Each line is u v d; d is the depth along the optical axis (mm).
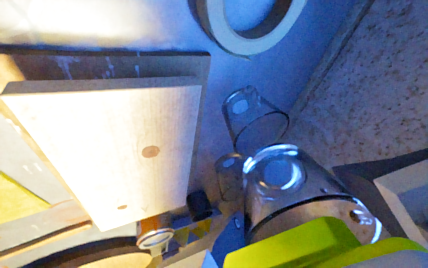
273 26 212
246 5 204
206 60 218
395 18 227
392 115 239
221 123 328
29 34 154
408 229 64
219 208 640
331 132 315
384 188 63
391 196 61
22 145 216
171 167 266
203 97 255
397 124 236
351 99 280
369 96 259
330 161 324
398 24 225
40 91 140
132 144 207
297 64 299
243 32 219
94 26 165
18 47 157
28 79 164
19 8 142
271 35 213
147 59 191
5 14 143
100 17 163
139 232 374
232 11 202
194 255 84
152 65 197
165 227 381
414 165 65
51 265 419
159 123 201
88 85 155
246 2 202
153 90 171
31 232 331
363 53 259
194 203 452
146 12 173
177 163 265
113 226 320
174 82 183
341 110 295
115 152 205
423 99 214
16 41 155
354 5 262
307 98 349
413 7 214
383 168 76
